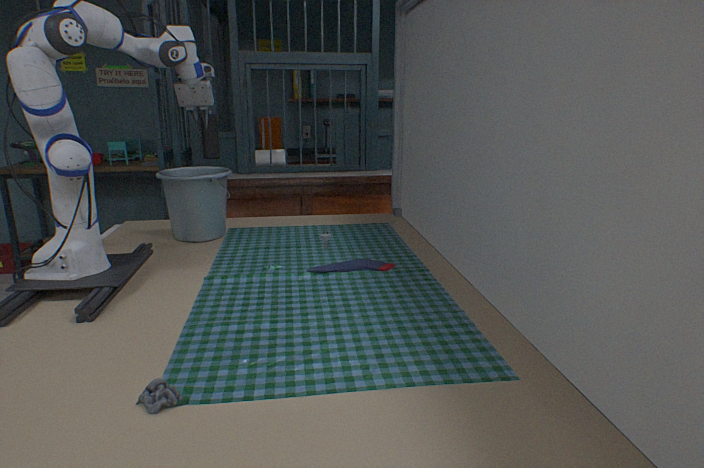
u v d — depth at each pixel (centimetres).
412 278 147.3
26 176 363.1
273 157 282.1
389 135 272.6
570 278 91.6
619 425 79.0
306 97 434.5
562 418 82.2
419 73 189.8
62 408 84.9
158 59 158.3
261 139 413.6
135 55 161.7
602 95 80.5
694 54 62.0
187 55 165.6
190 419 82.0
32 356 102.3
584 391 88.4
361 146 270.9
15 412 83.8
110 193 429.4
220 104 379.2
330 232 199.3
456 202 152.9
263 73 423.1
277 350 104.7
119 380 93.5
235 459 72.8
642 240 72.5
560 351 96.0
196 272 152.9
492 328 114.9
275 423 81.0
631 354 75.7
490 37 123.4
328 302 129.7
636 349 74.5
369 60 258.6
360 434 78.3
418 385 91.7
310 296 133.8
